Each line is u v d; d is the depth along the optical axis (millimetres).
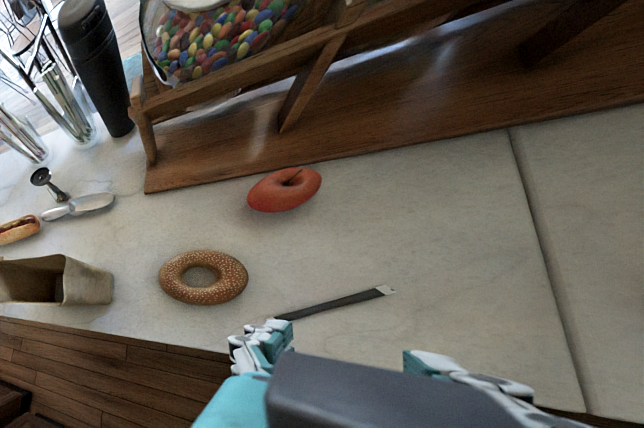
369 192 217
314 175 201
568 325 153
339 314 209
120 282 333
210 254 250
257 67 186
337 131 231
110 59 270
